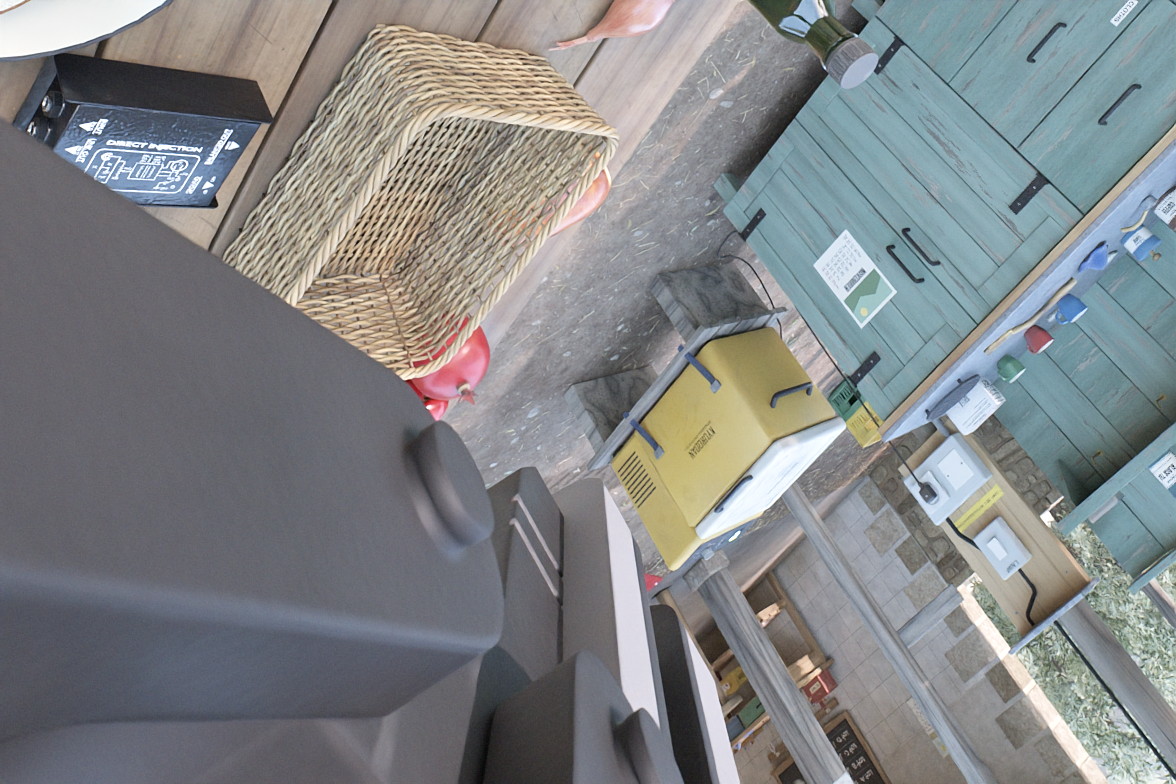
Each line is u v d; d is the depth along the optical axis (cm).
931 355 237.8
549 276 274.2
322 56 68.5
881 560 814.1
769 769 865.7
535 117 68.8
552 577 6.9
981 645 750.3
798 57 271.3
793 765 847.3
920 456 280.2
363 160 65.1
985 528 261.9
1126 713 241.7
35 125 56.1
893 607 802.6
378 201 82.1
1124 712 242.0
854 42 67.8
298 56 67.3
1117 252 245.4
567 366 323.0
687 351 299.3
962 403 259.3
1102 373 259.4
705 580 659.0
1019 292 223.6
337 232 64.6
